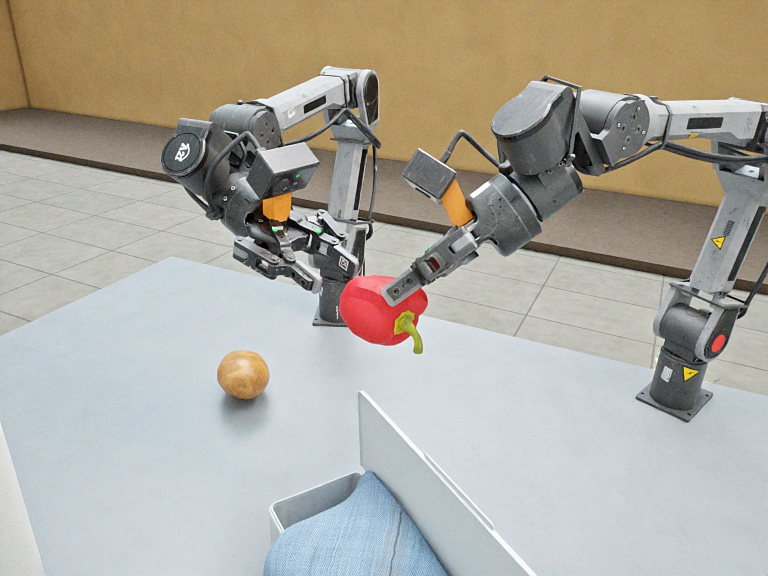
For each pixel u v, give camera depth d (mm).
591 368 986
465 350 1024
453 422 845
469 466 765
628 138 589
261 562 623
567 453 794
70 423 814
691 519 697
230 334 1045
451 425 839
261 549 638
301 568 527
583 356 1020
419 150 592
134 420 824
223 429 814
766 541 672
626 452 800
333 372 949
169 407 853
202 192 704
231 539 648
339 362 976
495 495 721
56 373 920
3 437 516
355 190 1026
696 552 654
